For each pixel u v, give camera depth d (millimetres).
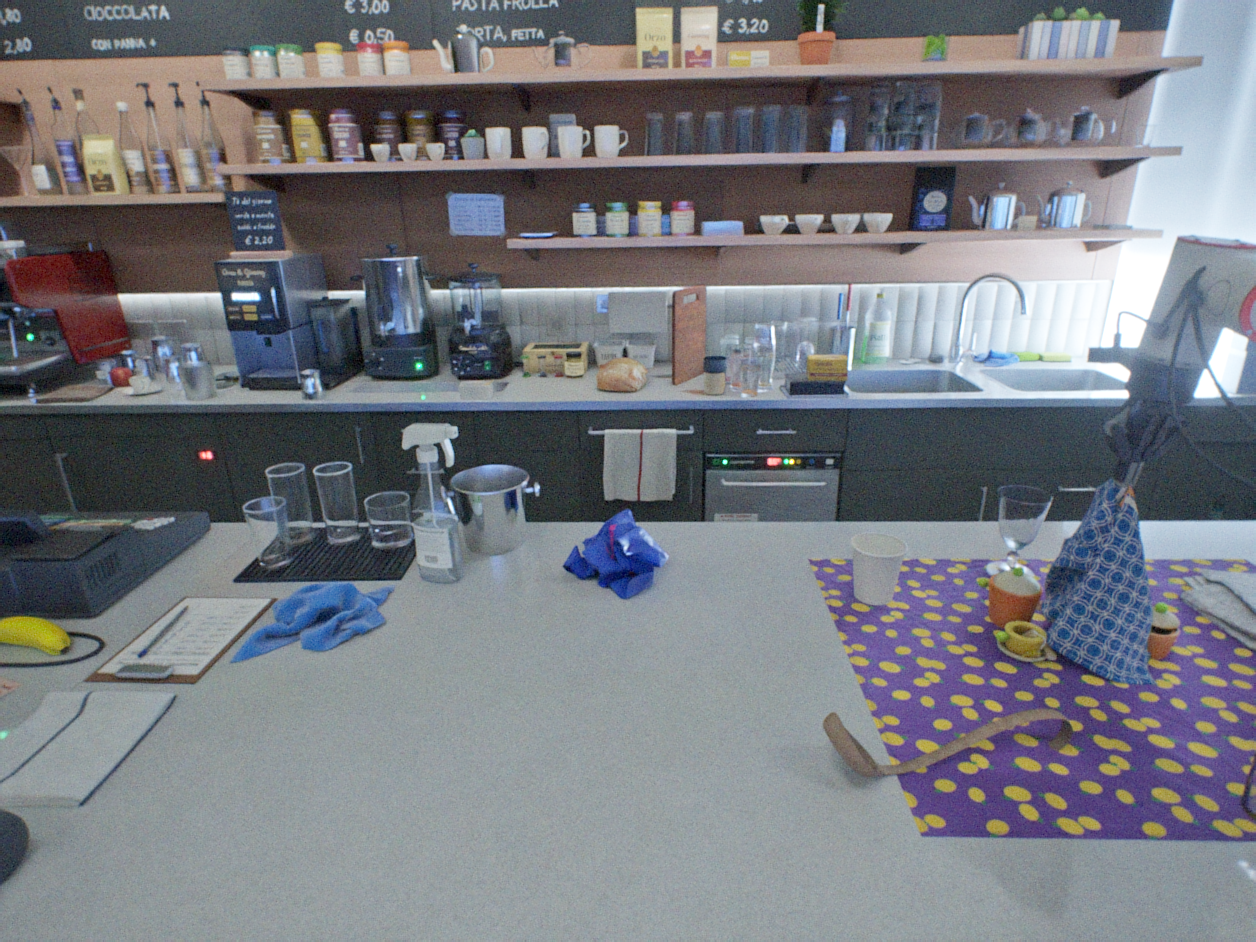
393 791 843
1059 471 2485
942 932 671
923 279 2839
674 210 2566
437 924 687
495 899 711
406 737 927
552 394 2522
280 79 2423
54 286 2642
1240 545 1381
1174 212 2490
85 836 790
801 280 2856
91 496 2643
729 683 1018
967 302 2874
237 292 2501
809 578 1291
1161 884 714
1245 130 2220
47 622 1128
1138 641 1010
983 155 2433
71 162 2669
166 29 2617
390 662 1077
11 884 736
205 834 790
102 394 2614
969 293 2765
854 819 794
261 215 2520
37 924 694
